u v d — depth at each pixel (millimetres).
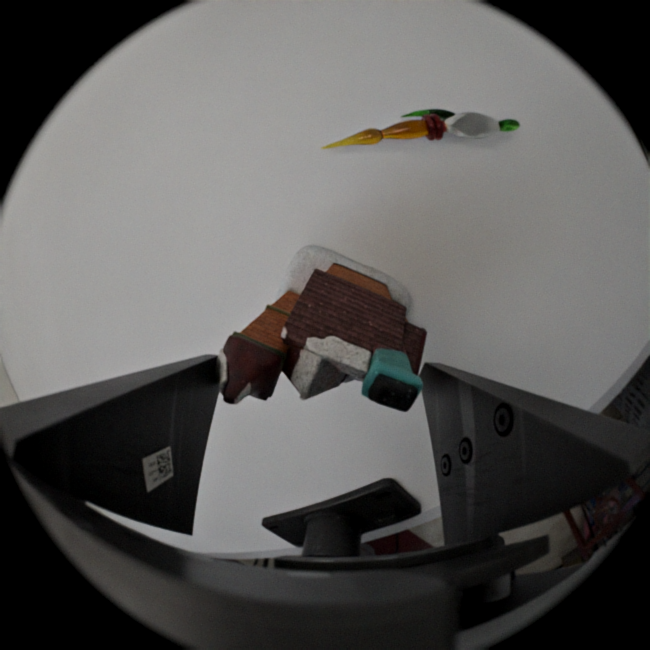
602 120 100
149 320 206
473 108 131
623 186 121
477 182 151
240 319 197
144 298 200
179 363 83
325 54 126
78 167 159
